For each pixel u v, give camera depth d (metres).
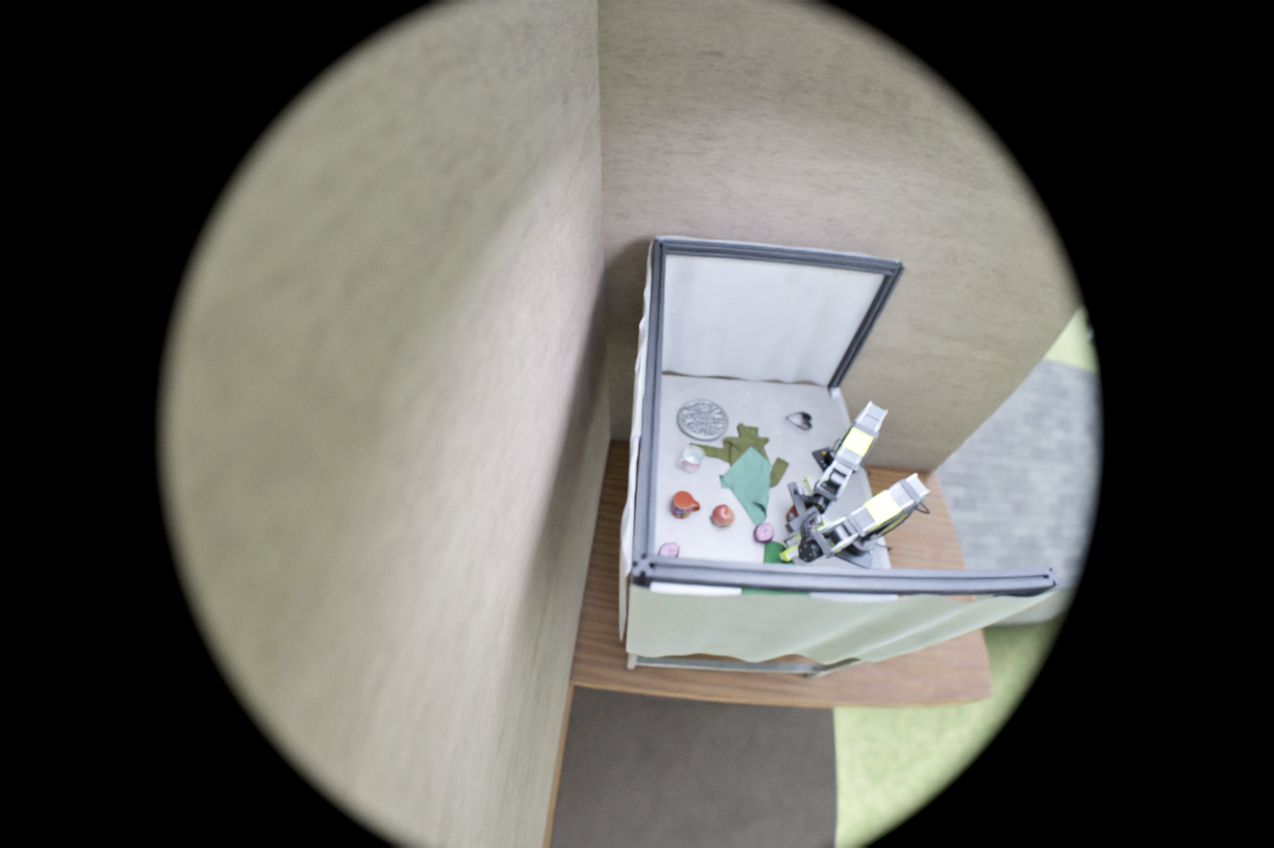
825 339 1.767
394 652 0.435
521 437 0.839
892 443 2.402
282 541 0.266
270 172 0.215
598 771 2.827
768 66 1.086
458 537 0.589
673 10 0.997
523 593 0.964
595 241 1.449
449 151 0.442
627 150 1.339
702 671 1.885
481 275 0.577
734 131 1.251
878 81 1.056
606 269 1.719
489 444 0.675
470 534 0.631
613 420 2.531
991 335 1.706
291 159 0.229
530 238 0.765
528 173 0.707
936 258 1.479
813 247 1.532
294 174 0.235
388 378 0.394
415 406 0.448
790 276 1.526
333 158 0.267
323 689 0.307
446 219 0.462
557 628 1.450
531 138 0.694
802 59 1.054
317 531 0.302
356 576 0.367
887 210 1.373
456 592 0.595
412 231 0.400
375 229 0.344
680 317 1.734
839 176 1.311
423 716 0.504
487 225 0.574
